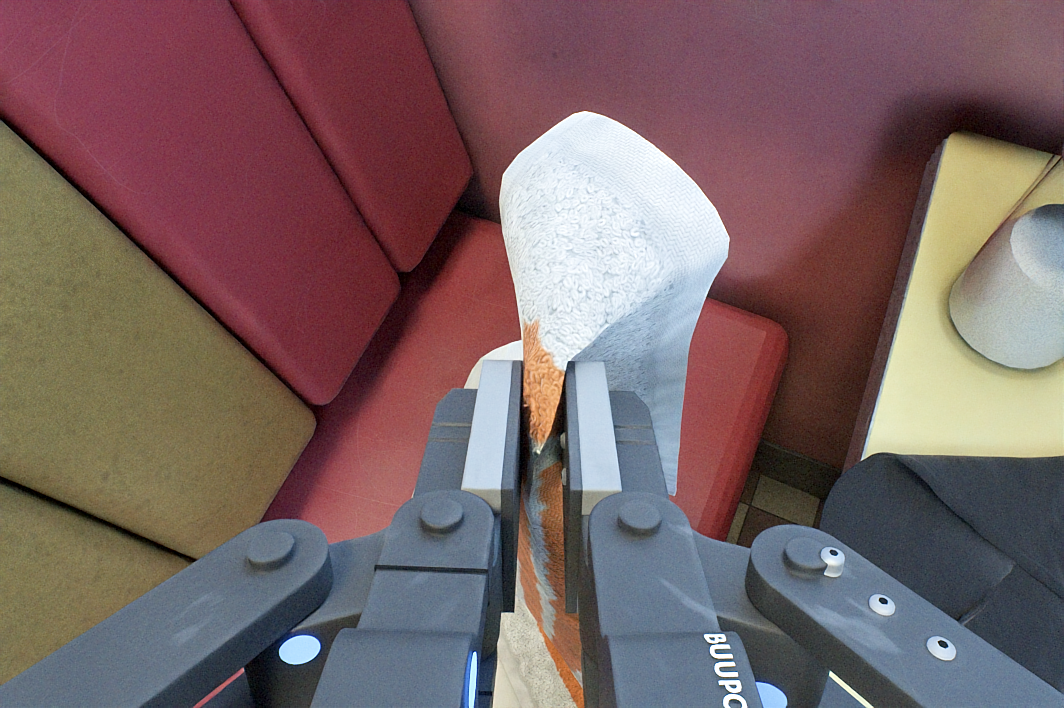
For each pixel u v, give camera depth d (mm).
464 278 775
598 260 119
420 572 76
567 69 597
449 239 800
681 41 526
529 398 115
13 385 381
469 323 749
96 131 385
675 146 619
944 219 433
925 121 495
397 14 574
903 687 65
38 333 385
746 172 609
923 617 72
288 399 584
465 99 685
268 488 587
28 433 395
